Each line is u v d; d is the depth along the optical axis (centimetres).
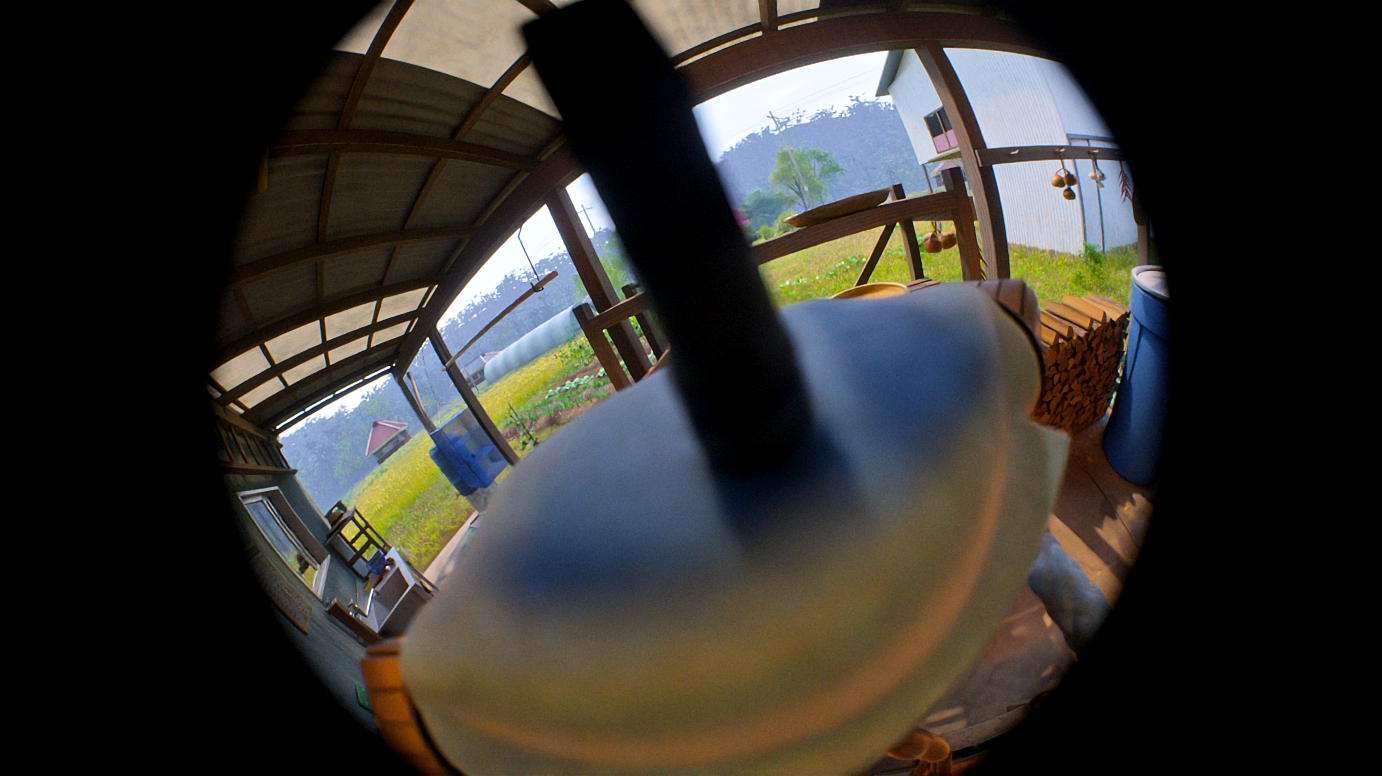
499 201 117.9
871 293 88.0
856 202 55.2
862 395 7.5
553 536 7.5
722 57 61.3
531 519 8.7
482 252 123.2
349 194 41.1
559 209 104.1
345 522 99.3
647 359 137.9
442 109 43.1
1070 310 52.6
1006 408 9.3
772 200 2220.3
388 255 89.5
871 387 7.6
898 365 7.8
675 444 9.6
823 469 6.0
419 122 41.4
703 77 67.1
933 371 6.7
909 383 6.9
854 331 11.3
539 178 98.3
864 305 13.7
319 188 26.8
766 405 6.2
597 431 13.3
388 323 139.2
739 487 6.7
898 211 50.7
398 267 106.1
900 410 6.3
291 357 62.4
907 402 6.3
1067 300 58.9
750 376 5.8
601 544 6.6
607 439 12.0
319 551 62.8
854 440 6.3
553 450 13.6
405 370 224.6
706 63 63.7
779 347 6.0
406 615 69.9
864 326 11.3
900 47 41.8
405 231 80.9
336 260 58.4
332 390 146.3
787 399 6.2
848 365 9.2
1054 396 61.9
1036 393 9.2
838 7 38.3
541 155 97.2
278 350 49.8
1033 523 5.1
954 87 39.9
